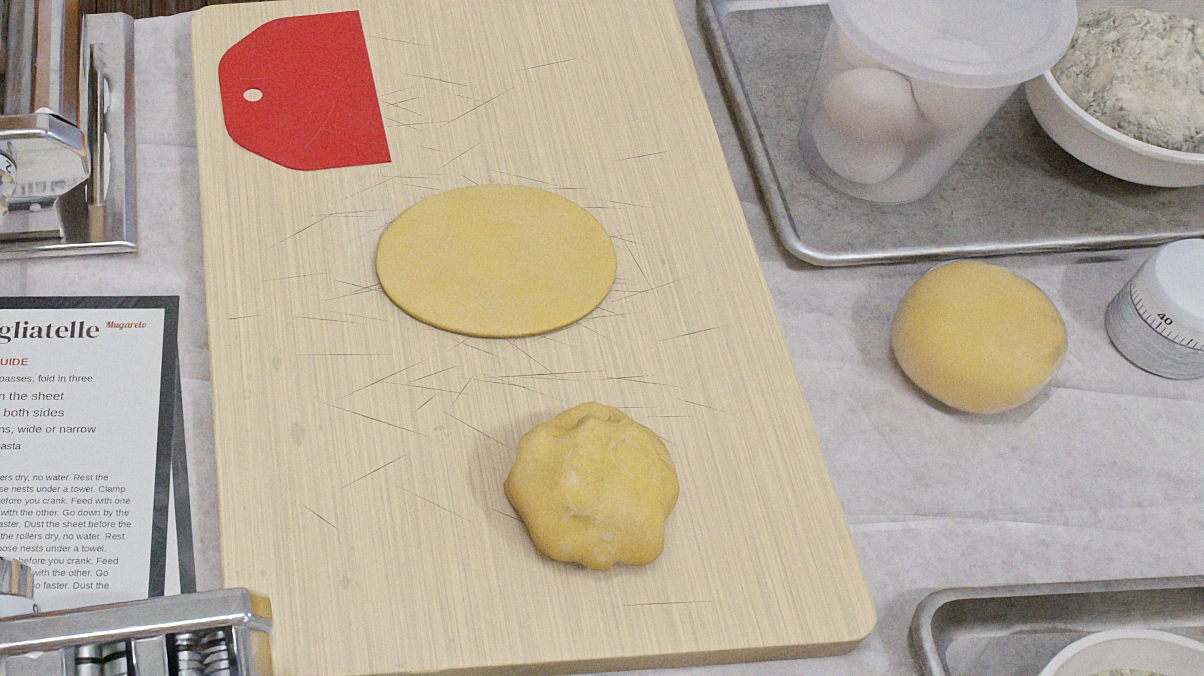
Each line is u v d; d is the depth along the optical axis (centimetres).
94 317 85.5
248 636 60.6
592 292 81.9
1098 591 71.3
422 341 81.1
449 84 92.2
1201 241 79.2
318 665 70.5
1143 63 84.1
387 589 72.7
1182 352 78.5
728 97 94.0
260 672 60.0
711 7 95.3
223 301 83.2
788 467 75.8
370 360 80.5
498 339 81.0
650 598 71.9
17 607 62.4
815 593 71.8
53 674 59.8
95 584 75.8
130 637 60.3
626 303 82.1
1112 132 82.7
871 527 76.4
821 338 83.2
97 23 97.8
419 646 70.9
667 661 71.3
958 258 86.1
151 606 60.9
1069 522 76.1
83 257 88.4
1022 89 93.1
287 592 72.8
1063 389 80.7
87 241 87.1
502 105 91.0
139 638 60.4
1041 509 76.6
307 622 71.8
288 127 90.3
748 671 72.1
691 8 98.8
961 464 78.3
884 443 79.2
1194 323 76.7
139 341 84.4
